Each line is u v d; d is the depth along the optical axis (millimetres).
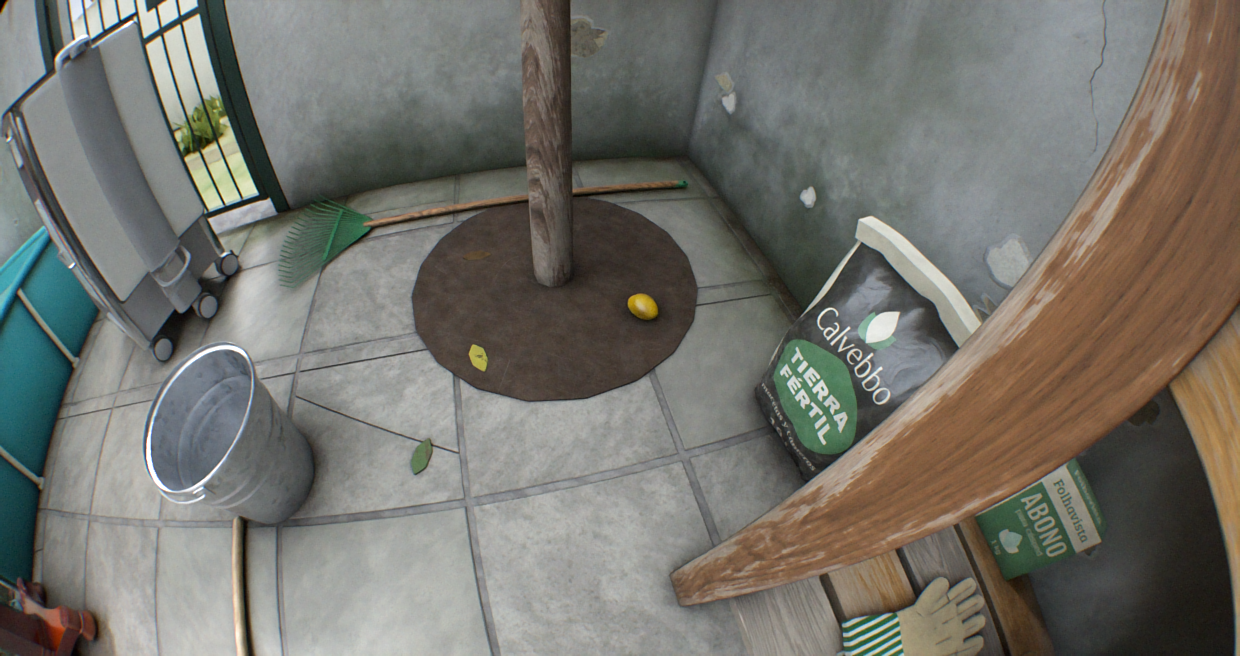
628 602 575
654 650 528
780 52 861
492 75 1065
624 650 525
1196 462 151
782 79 888
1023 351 98
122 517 411
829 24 680
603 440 755
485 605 547
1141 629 158
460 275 979
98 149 301
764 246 1144
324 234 1053
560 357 856
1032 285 92
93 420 505
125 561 354
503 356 843
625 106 1278
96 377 583
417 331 860
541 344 872
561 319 920
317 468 635
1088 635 257
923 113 551
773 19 839
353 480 636
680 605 569
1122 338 61
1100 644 225
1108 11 160
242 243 1007
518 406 780
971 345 119
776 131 971
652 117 1337
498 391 791
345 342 823
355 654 446
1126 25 144
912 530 151
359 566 543
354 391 751
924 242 627
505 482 683
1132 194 51
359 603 503
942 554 433
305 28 724
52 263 438
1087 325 73
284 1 631
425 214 1108
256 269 938
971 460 121
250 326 812
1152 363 51
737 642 540
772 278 1095
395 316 885
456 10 872
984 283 519
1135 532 233
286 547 527
